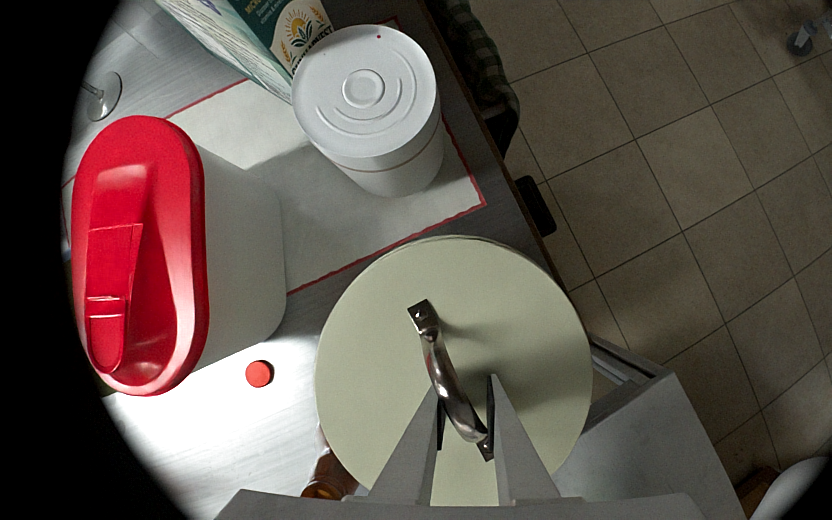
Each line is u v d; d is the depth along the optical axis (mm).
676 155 1418
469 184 411
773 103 1498
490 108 545
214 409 355
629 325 1311
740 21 1544
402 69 267
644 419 414
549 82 1412
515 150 1363
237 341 285
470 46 588
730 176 1428
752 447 1286
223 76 404
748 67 1511
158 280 214
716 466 413
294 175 395
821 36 1594
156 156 228
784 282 1390
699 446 415
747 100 1486
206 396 356
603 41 1459
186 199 227
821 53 1576
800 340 1362
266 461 353
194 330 217
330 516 67
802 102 1517
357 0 431
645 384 433
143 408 345
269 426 358
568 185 1362
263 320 322
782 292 1382
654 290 1336
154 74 397
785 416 1314
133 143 228
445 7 581
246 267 296
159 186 226
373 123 259
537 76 1411
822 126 1512
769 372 1332
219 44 311
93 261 204
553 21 1451
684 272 1356
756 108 1485
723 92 1479
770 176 1446
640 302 1326
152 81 396
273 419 360
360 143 257
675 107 1446
